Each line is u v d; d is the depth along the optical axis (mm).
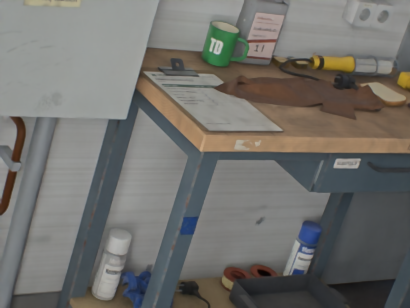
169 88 2490
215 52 2716
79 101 2426
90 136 2773
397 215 3585
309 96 2699
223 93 2563
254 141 2390
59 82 2374
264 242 3315
